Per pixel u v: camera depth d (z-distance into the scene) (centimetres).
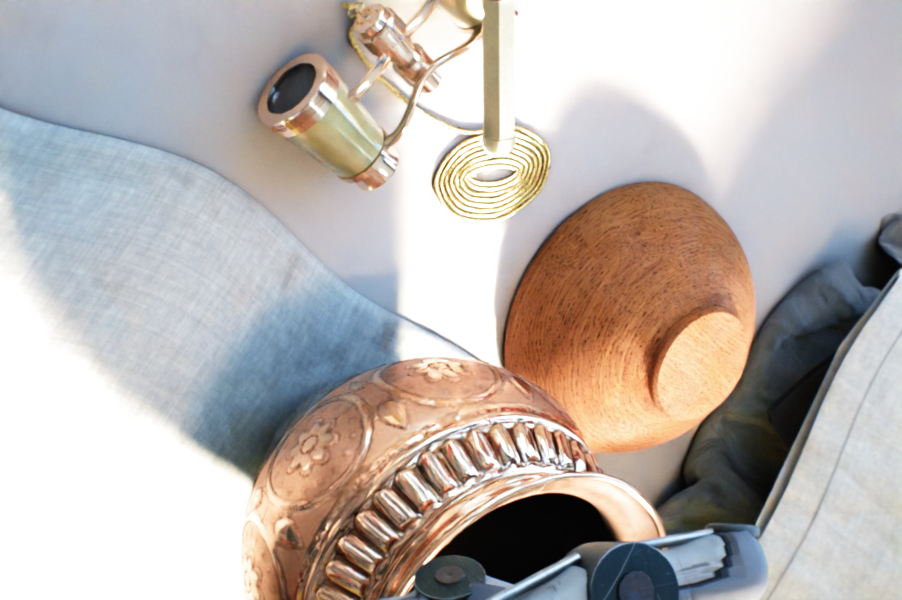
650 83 56.6
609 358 55.3
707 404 57.5
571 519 52.8
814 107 62.3
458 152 52.5
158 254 47.5
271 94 47.0
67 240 45.6
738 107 59.8
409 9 49.3
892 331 61.6
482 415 45.1
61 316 46.5
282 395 52.5
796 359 66.6
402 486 43.3
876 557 61.4
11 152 43.3
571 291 55.3
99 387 48.3
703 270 56.1
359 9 45.8
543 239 56.7
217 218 48.2
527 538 54.3
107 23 43.6
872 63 63.3
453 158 52.5
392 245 52.8
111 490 50.2
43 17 42.5
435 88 47.8
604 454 63.6
